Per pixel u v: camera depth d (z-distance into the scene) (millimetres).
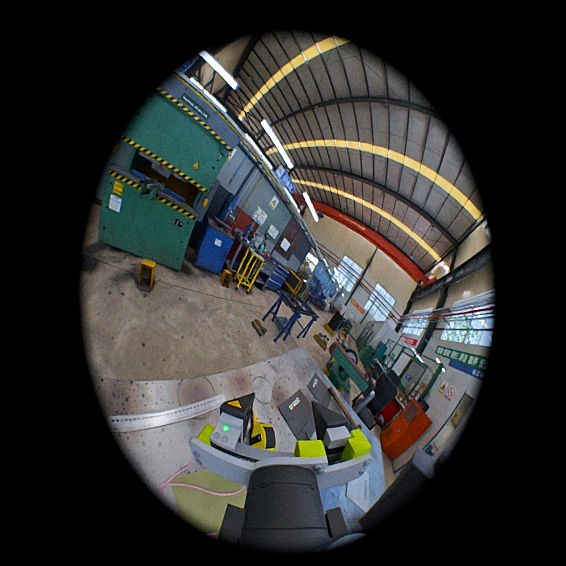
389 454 911
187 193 1450
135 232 616
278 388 415
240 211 2598
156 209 756
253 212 2886
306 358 751
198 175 980
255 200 2723
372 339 6956
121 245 477
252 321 2136
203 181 1075
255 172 2271
